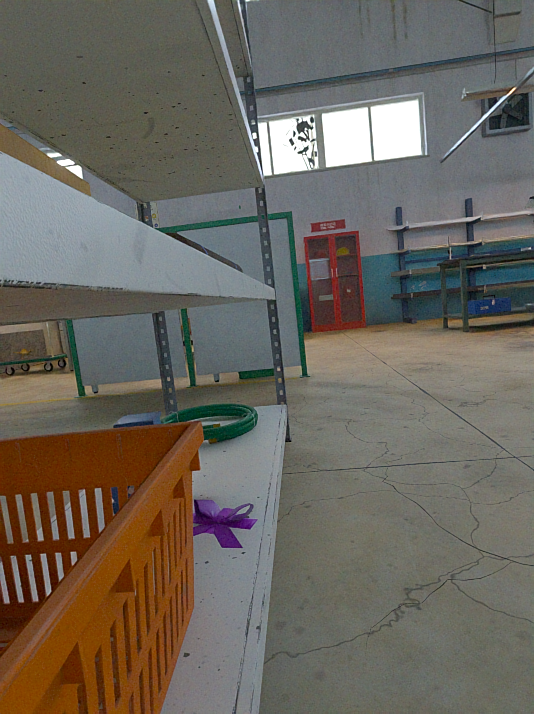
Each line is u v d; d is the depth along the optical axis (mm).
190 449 529
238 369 3249
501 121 6960
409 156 7312
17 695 195
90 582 267
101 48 712
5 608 619
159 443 593
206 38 715
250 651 518
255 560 700
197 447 565
